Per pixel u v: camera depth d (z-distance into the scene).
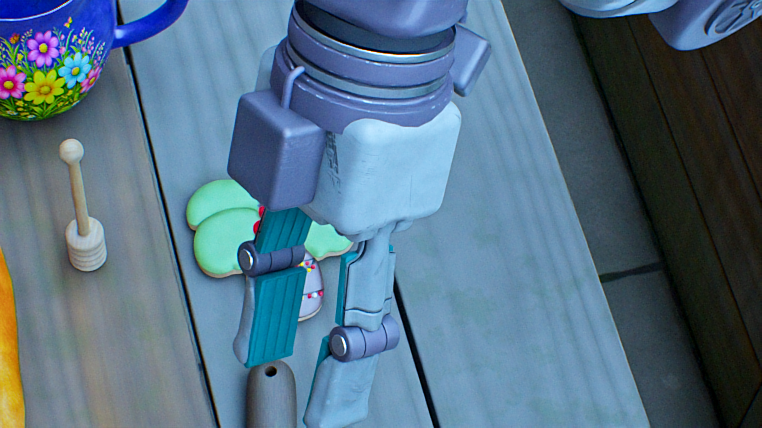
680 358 2.012
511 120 1.131
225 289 1.070
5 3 1.130
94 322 1.056
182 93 1.129
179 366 1.046
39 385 1.037
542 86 2.163
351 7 0.728
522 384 1.052
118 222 1.086
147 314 1.060
